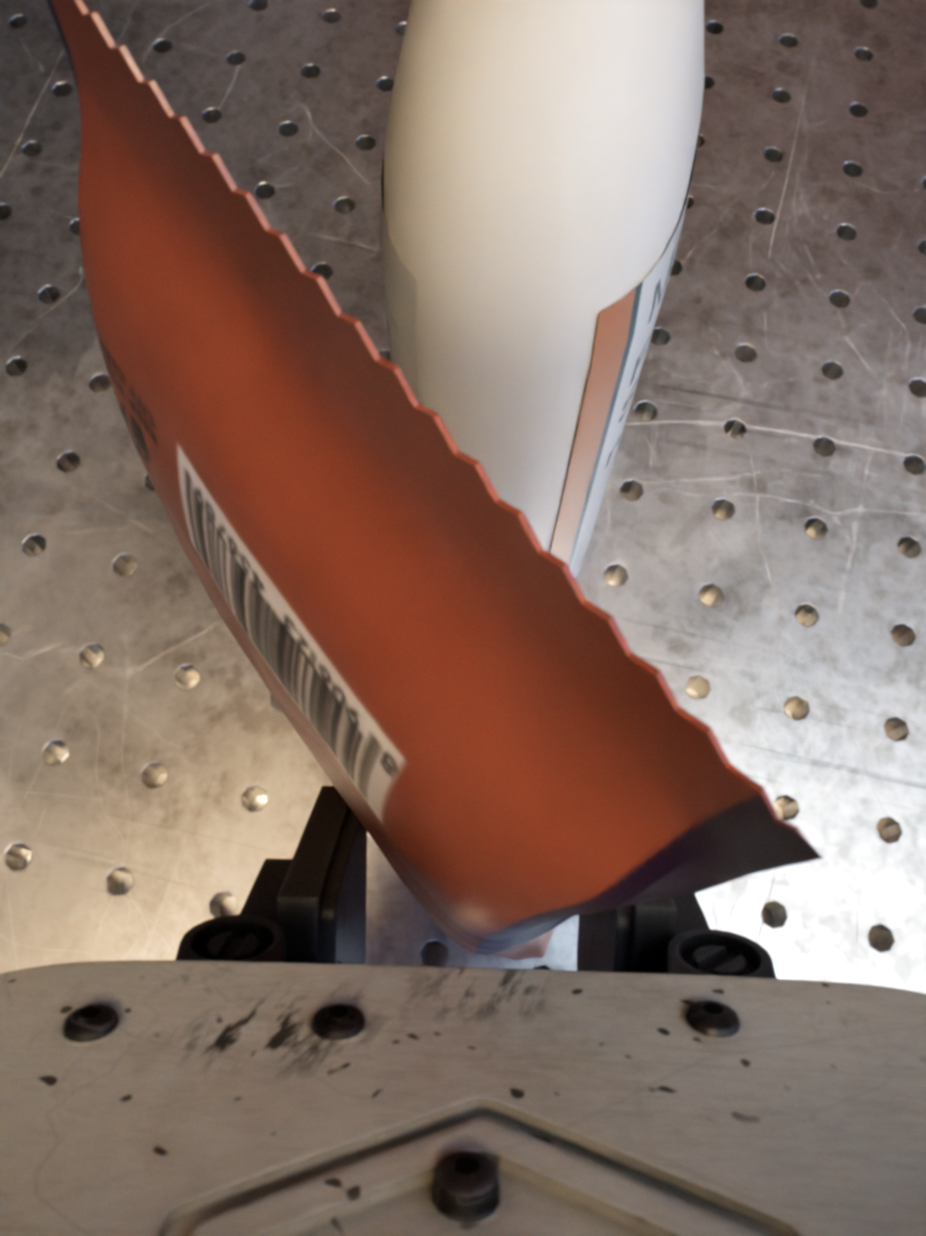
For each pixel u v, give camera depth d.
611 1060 0.075
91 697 0.252
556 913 0.073
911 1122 0.070
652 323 0.153
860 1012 0.083
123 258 0.079
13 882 0.235
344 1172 0.063
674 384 0.287
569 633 0.056
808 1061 0.076
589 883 0.067
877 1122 0.070
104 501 0.271
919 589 0.266
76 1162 0.064
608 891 0.066
